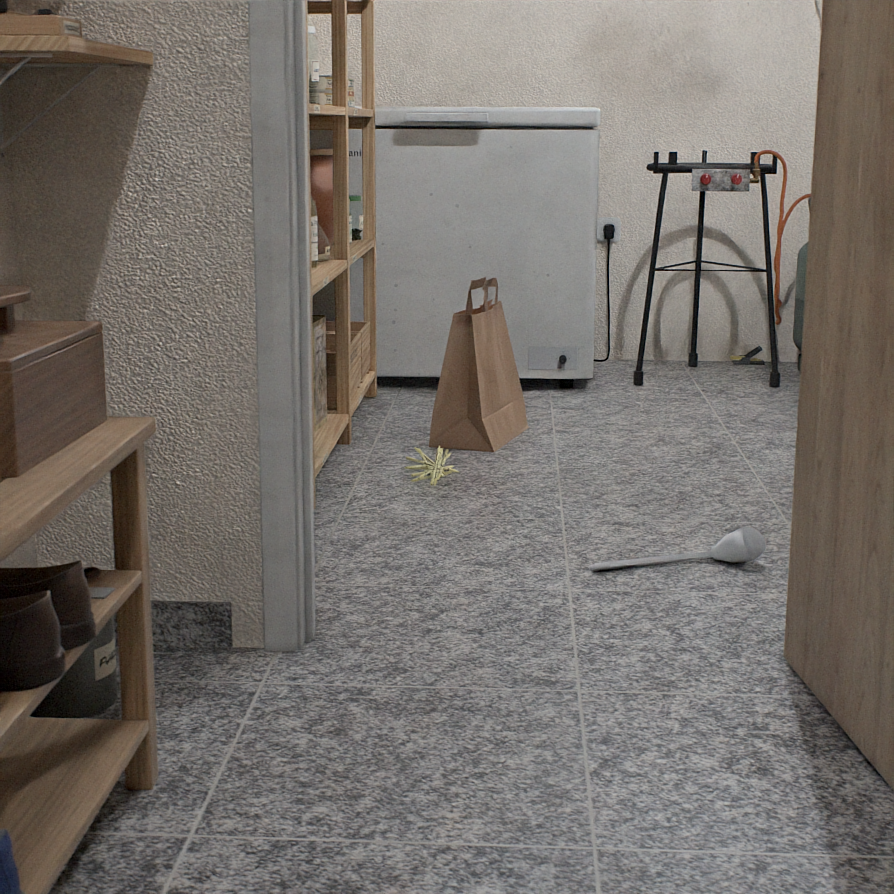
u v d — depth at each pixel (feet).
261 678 6.952
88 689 6.468
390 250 14.185
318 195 11.906
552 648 7.363
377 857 5.261
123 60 6.278
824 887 5.065
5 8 5.651
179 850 5.306
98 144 6.844
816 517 6.640
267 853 5.287
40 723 5.669
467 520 9.733
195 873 5.144
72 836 4.773
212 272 6.948
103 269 6.975
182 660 7.181
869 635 5.979
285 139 6.758
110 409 7.127
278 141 6.755
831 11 6.360
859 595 6.091
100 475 4.860
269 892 5.019
